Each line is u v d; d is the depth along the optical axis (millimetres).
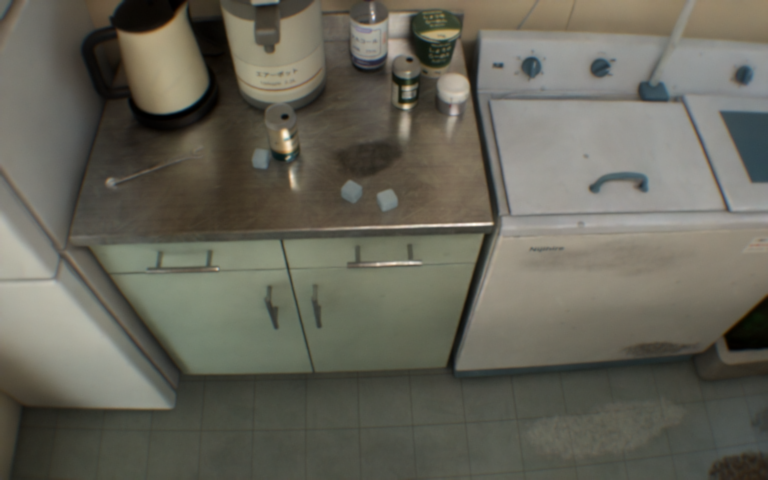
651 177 1131
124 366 1354
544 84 1253
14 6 879
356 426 1685
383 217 1038
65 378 1418
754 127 1209
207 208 1038
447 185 1078
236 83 1202
